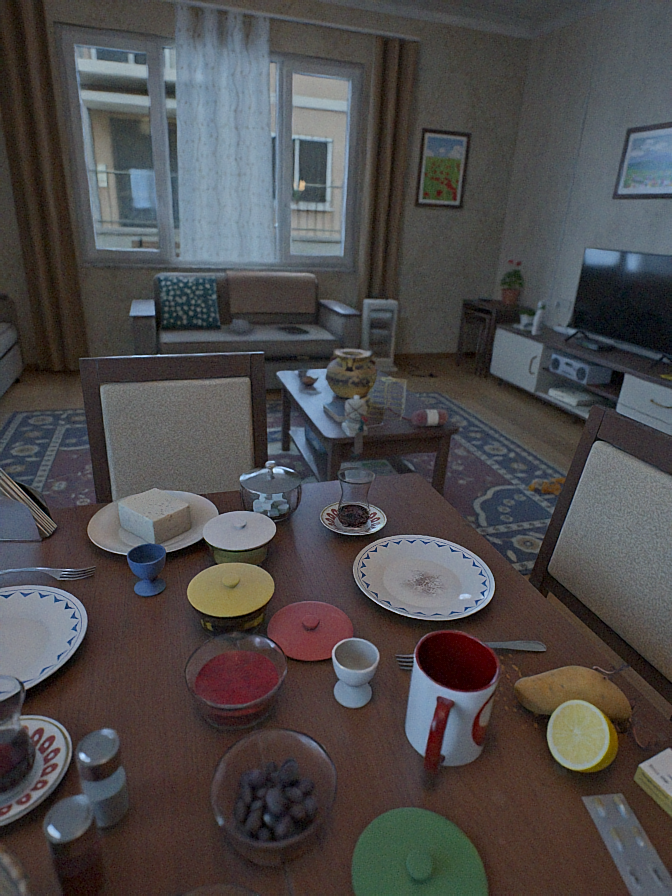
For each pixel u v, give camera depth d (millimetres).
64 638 636
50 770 486
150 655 637
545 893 427
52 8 3529
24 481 2621
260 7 3870
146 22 3707
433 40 4294
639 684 1634
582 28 3991
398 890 417
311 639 663
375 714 577
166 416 1216
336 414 2318
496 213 5017
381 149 4458
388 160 4417
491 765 528
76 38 3634
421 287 5075
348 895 419
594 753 501
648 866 448
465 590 769
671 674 838
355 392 2530
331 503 998
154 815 468
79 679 599
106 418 1176
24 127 3631
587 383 3625
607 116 3846
